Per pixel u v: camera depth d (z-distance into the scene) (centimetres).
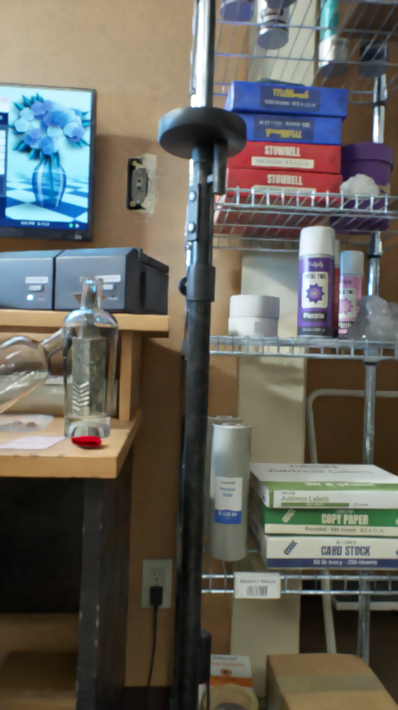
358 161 104.8
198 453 73.7
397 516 89.1
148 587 121.4
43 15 121.0
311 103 92.8
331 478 97.2
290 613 122.2
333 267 92.5
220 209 97.4
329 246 91.5
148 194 122.0
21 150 114.6
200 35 86.3
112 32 122.0
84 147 115.5
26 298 95.6
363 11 94.4
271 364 122.2
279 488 88.3
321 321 91.0
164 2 122.8
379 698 96.1
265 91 92.1
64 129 115.2
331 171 93.2
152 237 122.4
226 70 114.7
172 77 122.8
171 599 122.3
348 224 107.6
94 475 60.0
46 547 114.2
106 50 121.9
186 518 74.0
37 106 114.9
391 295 189.4
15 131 114.6
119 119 122.0
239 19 98.1
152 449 122.1
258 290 122.0
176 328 122.6
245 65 123.5
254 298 99.0
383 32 99.4
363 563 88.8
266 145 92.5
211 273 73.9
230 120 69.0
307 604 186.0
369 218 104.4
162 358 122.4
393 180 189.7
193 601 73.6
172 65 122.8
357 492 88.2
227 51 123.2
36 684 99.3
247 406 121.8
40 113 114.9
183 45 123.0
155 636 118.7
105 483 65.9
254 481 98.3
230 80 123.3
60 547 114.4
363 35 101.2
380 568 89.0
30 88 114.8
